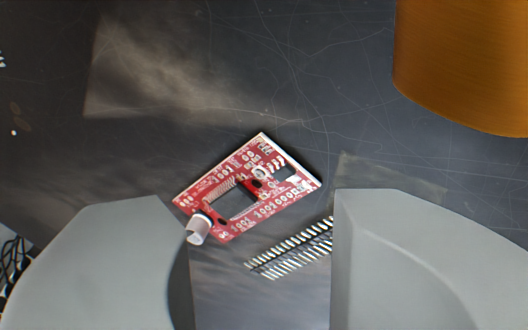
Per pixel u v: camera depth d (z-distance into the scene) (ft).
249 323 0.781
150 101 0.569
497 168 0.528
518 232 0.570
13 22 0.548
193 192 0.627
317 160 0.567
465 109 0.385
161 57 0.532
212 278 0.734
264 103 0.539
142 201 0.394
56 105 0.607
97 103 0.589
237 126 0.563
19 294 0.253
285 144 0.563
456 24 0.360
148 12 0.504
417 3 0.370
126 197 0.675
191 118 0.570
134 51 0.535
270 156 0.568
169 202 0.659
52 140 0.647
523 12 0.344
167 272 0.290
